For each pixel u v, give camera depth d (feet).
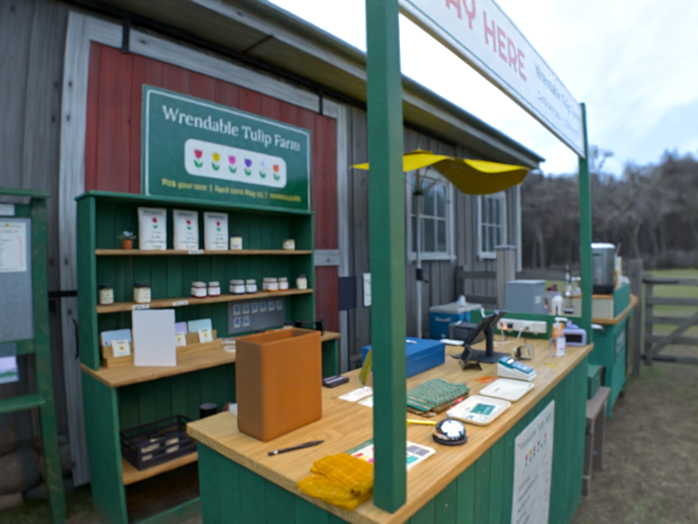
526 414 4.175
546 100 4.772
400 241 2.332
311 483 2.581
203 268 8.647
